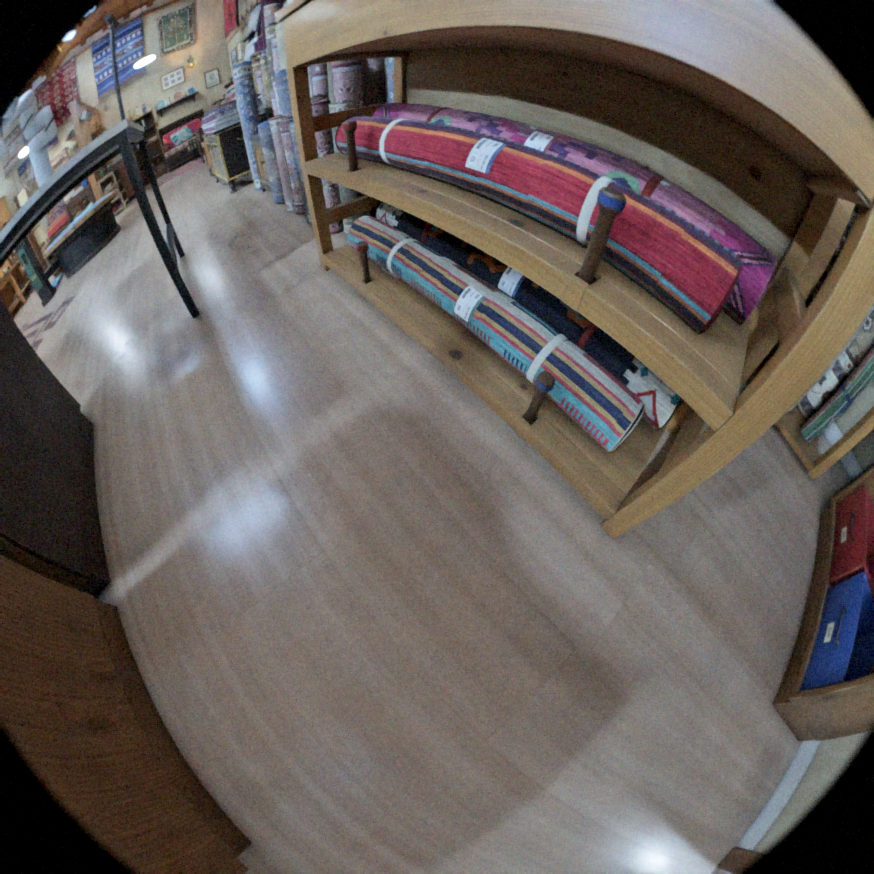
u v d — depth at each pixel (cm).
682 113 29.3
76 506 45.5
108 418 71.0
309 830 25.7
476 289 70.6
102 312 105.2
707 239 27.6
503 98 54.4
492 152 42.3
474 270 80.4
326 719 40.8
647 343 33.8
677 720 36.7
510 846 25.3
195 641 44.7
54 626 20.1
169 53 165.8
